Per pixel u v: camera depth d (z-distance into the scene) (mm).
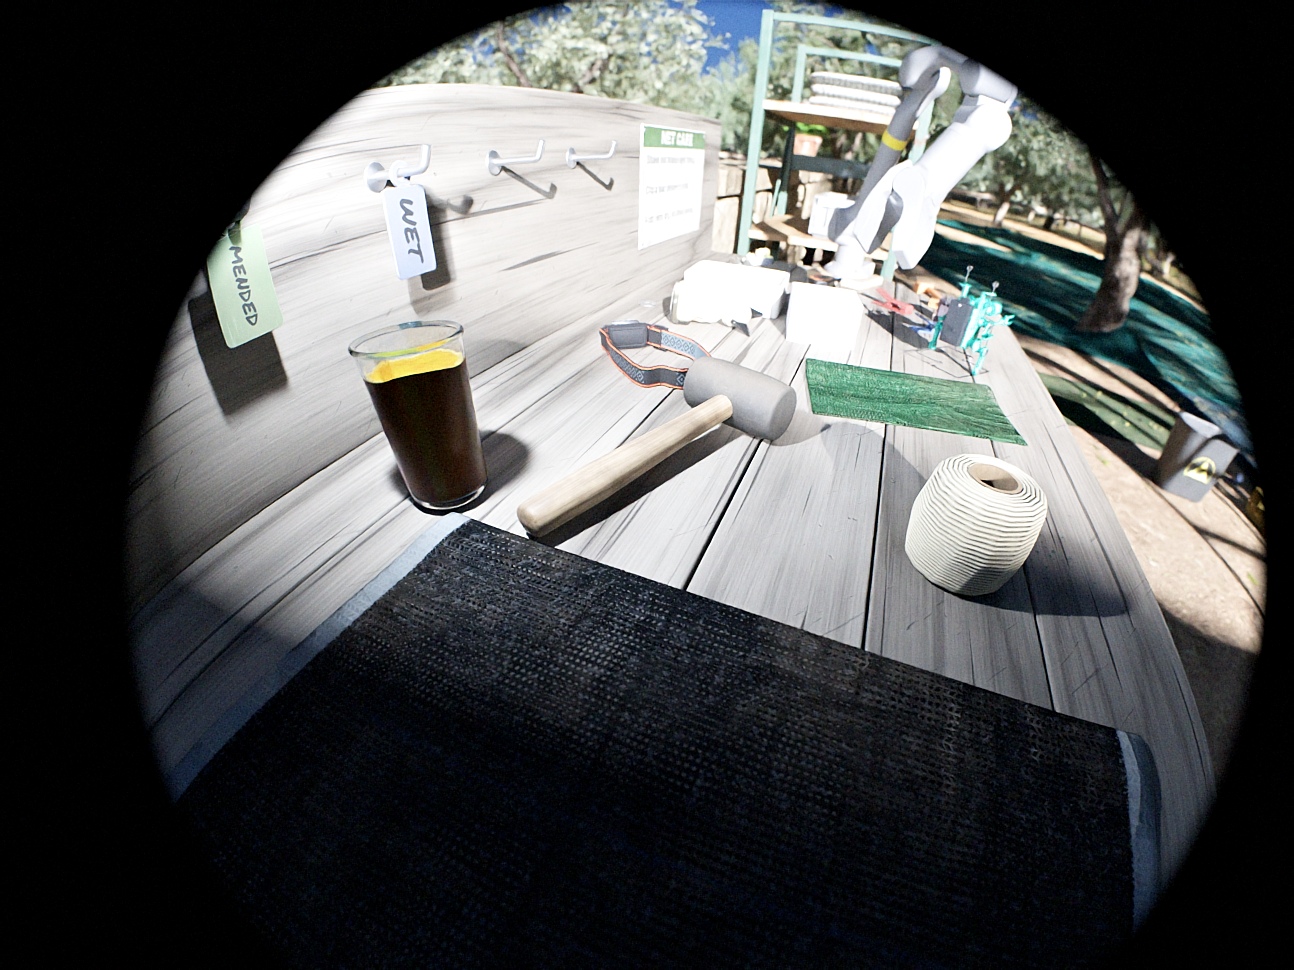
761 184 1691
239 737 232
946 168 623
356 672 271
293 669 265
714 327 774
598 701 274
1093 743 265
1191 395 3810
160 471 281
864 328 841
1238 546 2035
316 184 321
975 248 8909
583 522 389
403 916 186
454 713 261
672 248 1016
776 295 802
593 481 378
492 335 586
